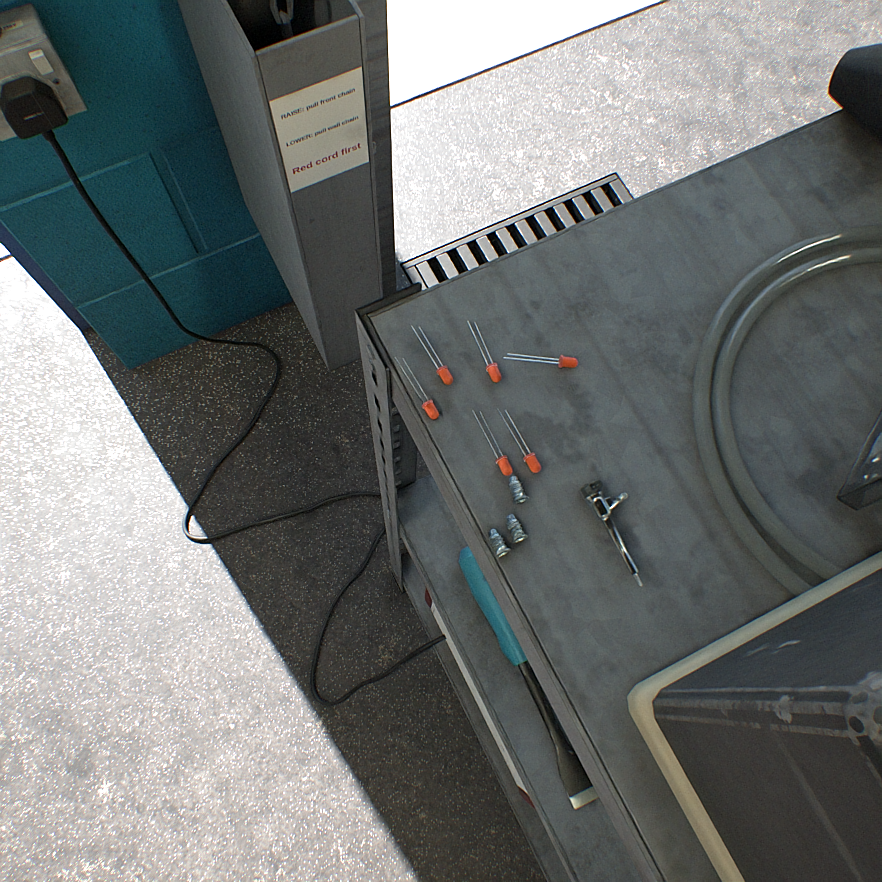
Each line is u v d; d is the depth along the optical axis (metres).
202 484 1.216
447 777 1.095
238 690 1.127
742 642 0.306
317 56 0.508
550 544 0.341
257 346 1.272
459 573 0.696
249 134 0.663
